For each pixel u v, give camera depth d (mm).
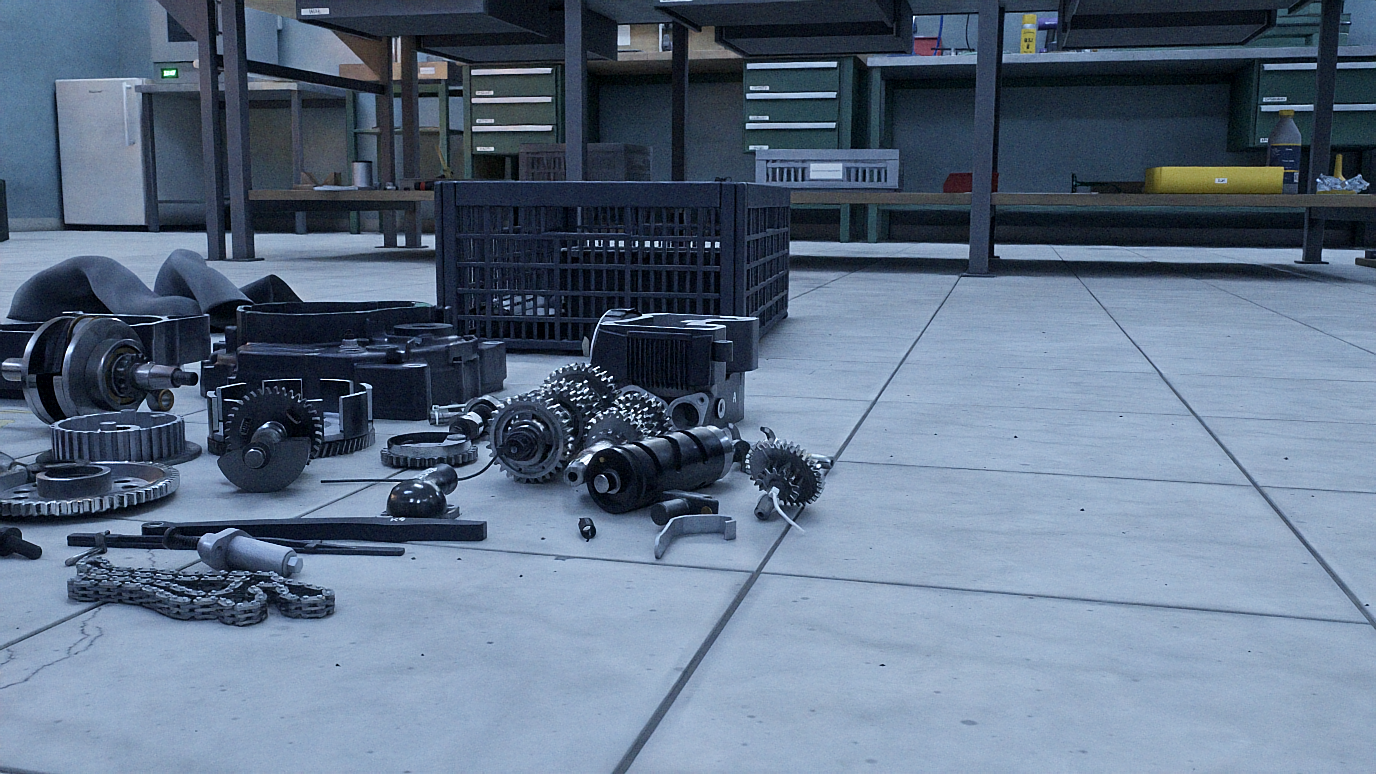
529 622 586
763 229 1746
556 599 620
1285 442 1038
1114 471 922
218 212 3878
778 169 3497
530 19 3848
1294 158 3441
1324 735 467
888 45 4273
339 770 433
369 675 520
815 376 1411
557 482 875
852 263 3960
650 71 6481
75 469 827
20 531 694
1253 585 649
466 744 454
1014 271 3562
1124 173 6148
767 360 1549
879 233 6492
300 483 867
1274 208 5387
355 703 491
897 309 2289
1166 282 3112
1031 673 526
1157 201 3162
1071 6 3314
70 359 1013
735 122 6612
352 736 461
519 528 753
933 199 3305
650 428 911
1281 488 870
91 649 547
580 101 3508
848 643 560
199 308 1815
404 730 466
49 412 1036
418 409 1112
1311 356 1623
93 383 1025
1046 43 6017
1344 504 825
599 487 780
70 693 499
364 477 887
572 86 3508
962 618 595
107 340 1044
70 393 1014
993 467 933
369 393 1009
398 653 545
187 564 677
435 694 500
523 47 4393
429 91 6506
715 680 516
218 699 494
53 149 7042
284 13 4597
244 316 1205
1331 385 1365
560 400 920
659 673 524
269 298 2042
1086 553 706
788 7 3445
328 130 7233
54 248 4724
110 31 7443
